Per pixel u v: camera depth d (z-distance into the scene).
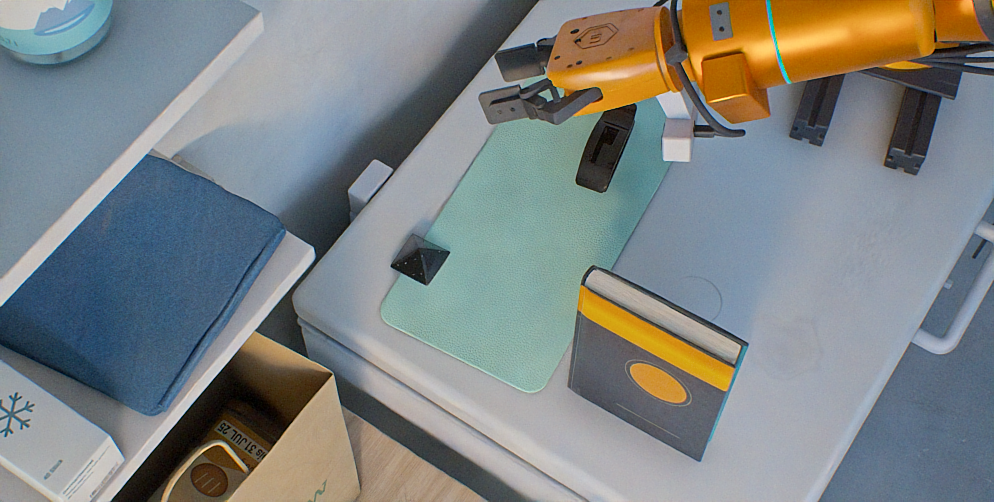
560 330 1.496
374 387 1.585
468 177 1.595
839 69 1.108
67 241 1.107
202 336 1.068
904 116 1.592
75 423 0.989
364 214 1.576
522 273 1.532
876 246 1.552
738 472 1.419
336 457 1.368
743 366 1.478
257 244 1.106
